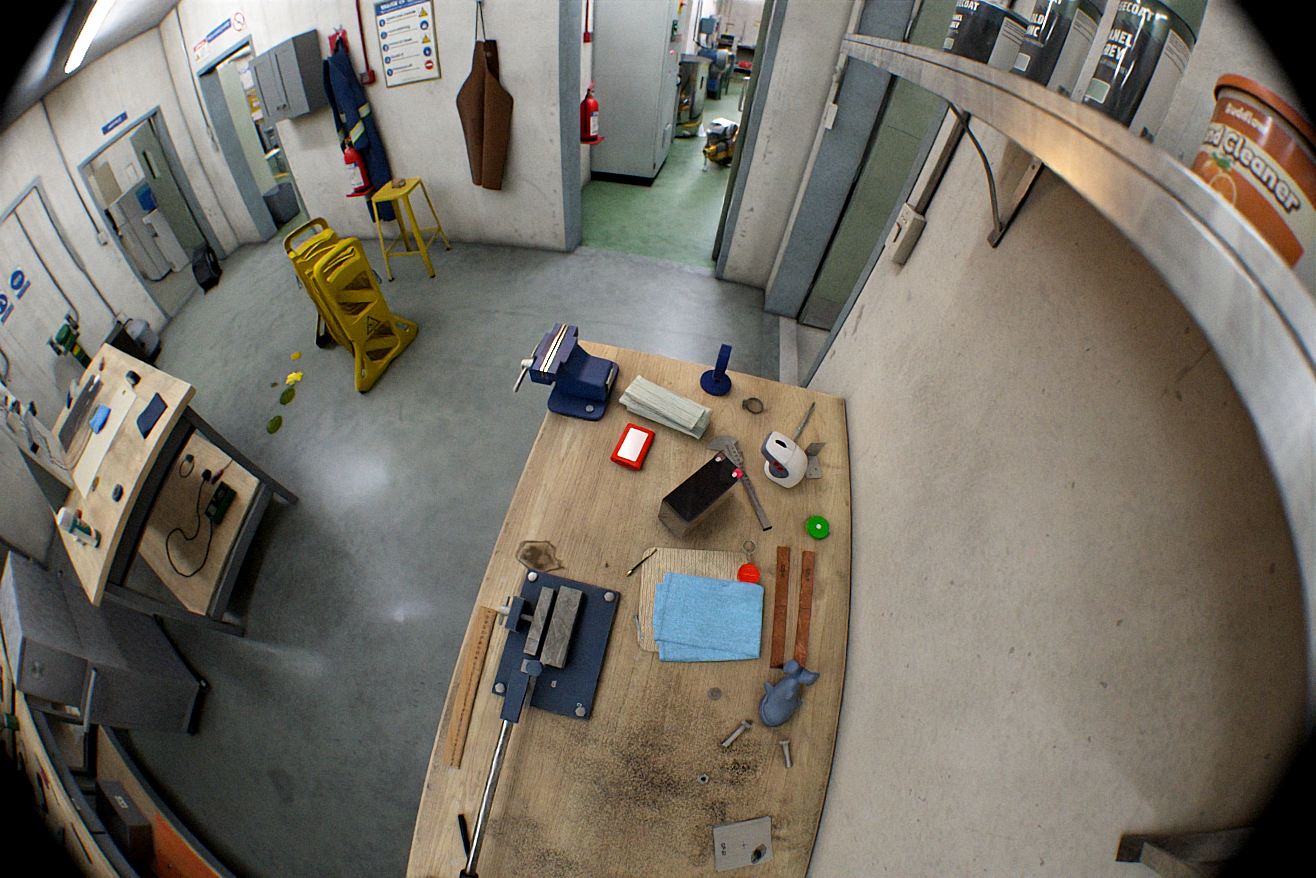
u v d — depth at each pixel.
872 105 1.292
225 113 1.573
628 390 0.874
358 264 1.527
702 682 0.622
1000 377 0.430
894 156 1.429
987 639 0.342
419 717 1.147
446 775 0.478
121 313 1.491
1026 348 0.380
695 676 0.627
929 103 1.153
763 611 0.698
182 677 0.781
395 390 1.935
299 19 1.036
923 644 0.459
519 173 2.188
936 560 0.496
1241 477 0.078
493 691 0.567
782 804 0.495
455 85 1.670
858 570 0.725
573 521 0.765
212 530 1.139
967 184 0.503
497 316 2.276
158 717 0.551
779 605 0.703
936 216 0.616
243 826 0.574
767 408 0.952
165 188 1.706
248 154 2.253
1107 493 0.230
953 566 0.454
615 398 0.929
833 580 0.736
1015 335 0.403
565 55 1.519
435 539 1.549
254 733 0.889
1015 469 0.378
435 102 1.761
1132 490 0.199
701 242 2.875
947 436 0.540
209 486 1.242
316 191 2.318
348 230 2.676
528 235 2.598
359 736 1.044
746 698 0.608
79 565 0.375
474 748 0.516
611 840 0.449
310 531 1.468
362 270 1.566
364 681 1.176
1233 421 0.090
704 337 2.305
